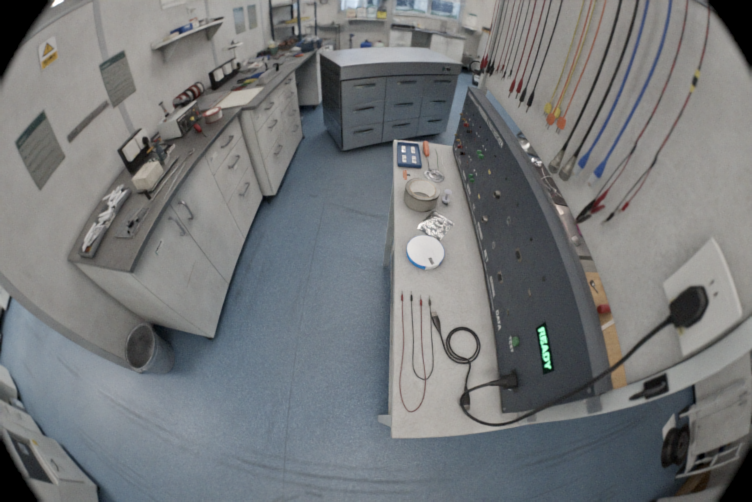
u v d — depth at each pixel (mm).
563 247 353
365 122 2134
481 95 698
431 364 522
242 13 1584
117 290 840
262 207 1941
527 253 446
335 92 1909
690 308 108
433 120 2416
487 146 629
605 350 256
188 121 1102
